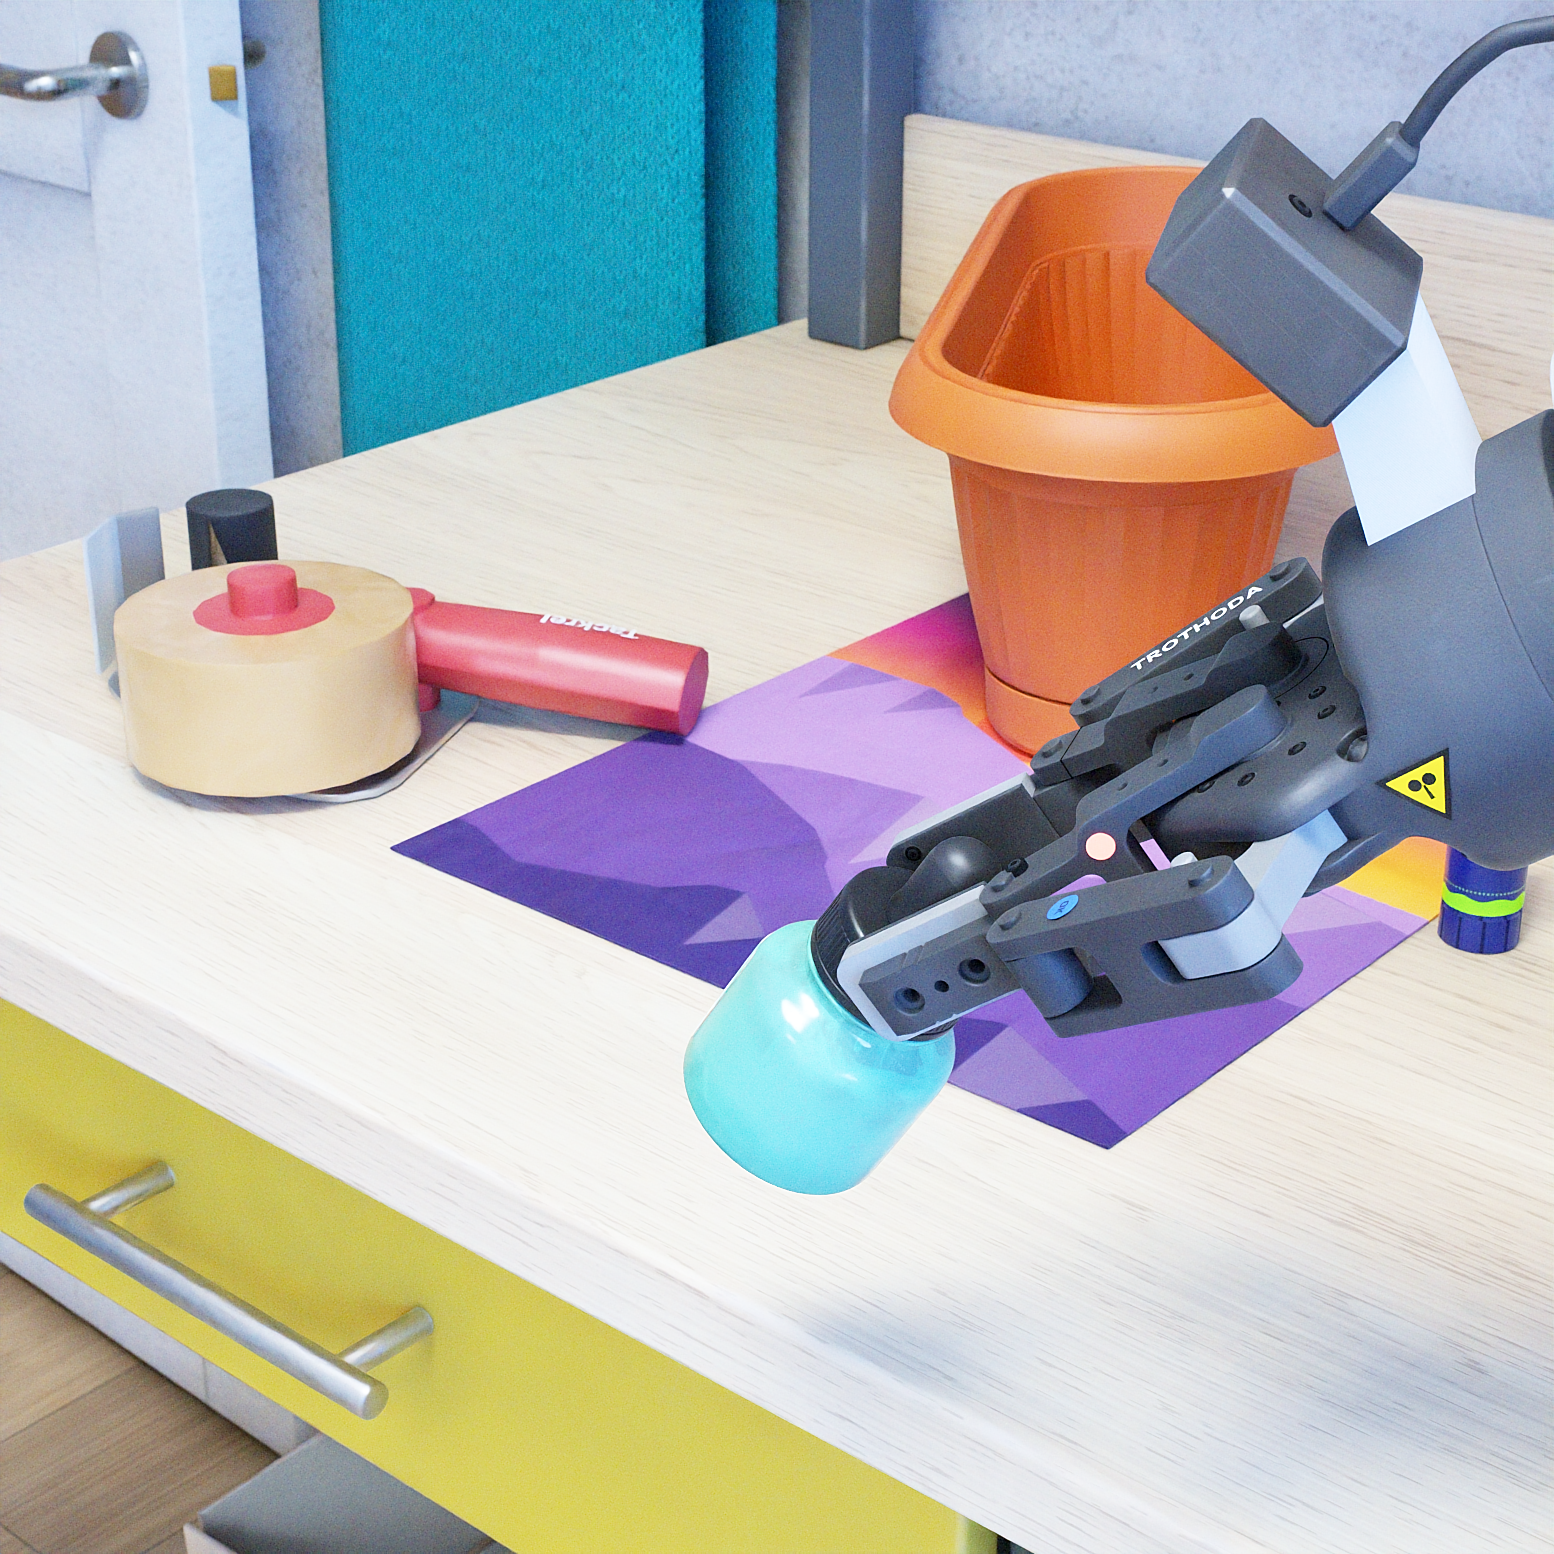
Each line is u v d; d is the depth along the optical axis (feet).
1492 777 1.635
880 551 3.973
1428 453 1.633
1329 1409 2.183
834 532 4.046
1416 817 1.662
